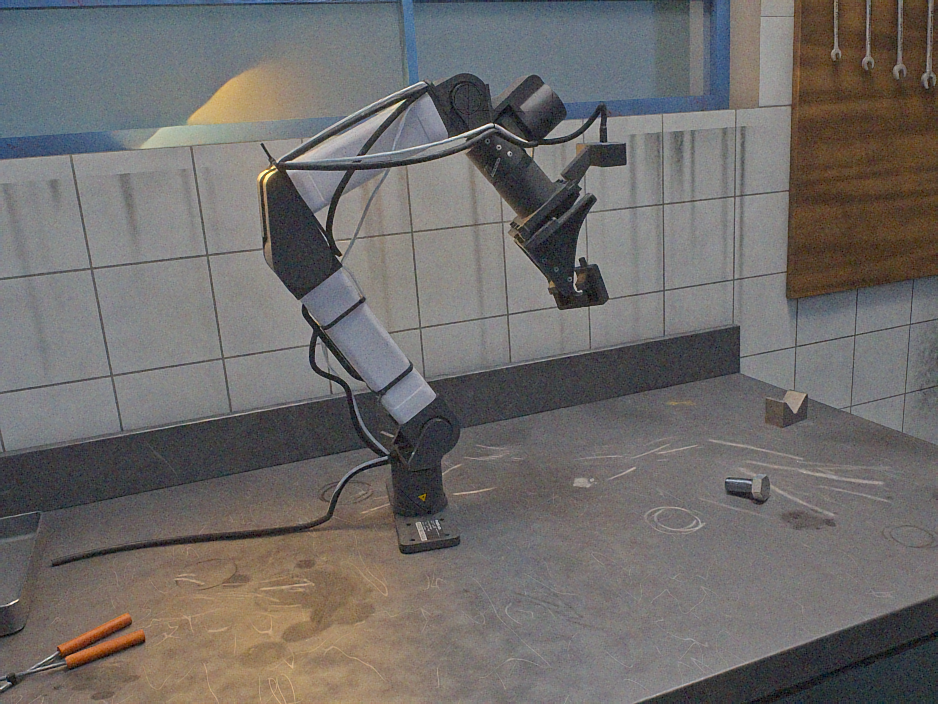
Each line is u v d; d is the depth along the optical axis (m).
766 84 1.408
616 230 1.361
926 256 1.614
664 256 1.407
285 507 1.069
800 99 1.419
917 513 0.935
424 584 0.862
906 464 1.065
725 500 1.002
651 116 1.339
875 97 1.480
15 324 1.061
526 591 0.835
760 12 1.373
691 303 1.450
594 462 1.143
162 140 1.151
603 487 1.062
